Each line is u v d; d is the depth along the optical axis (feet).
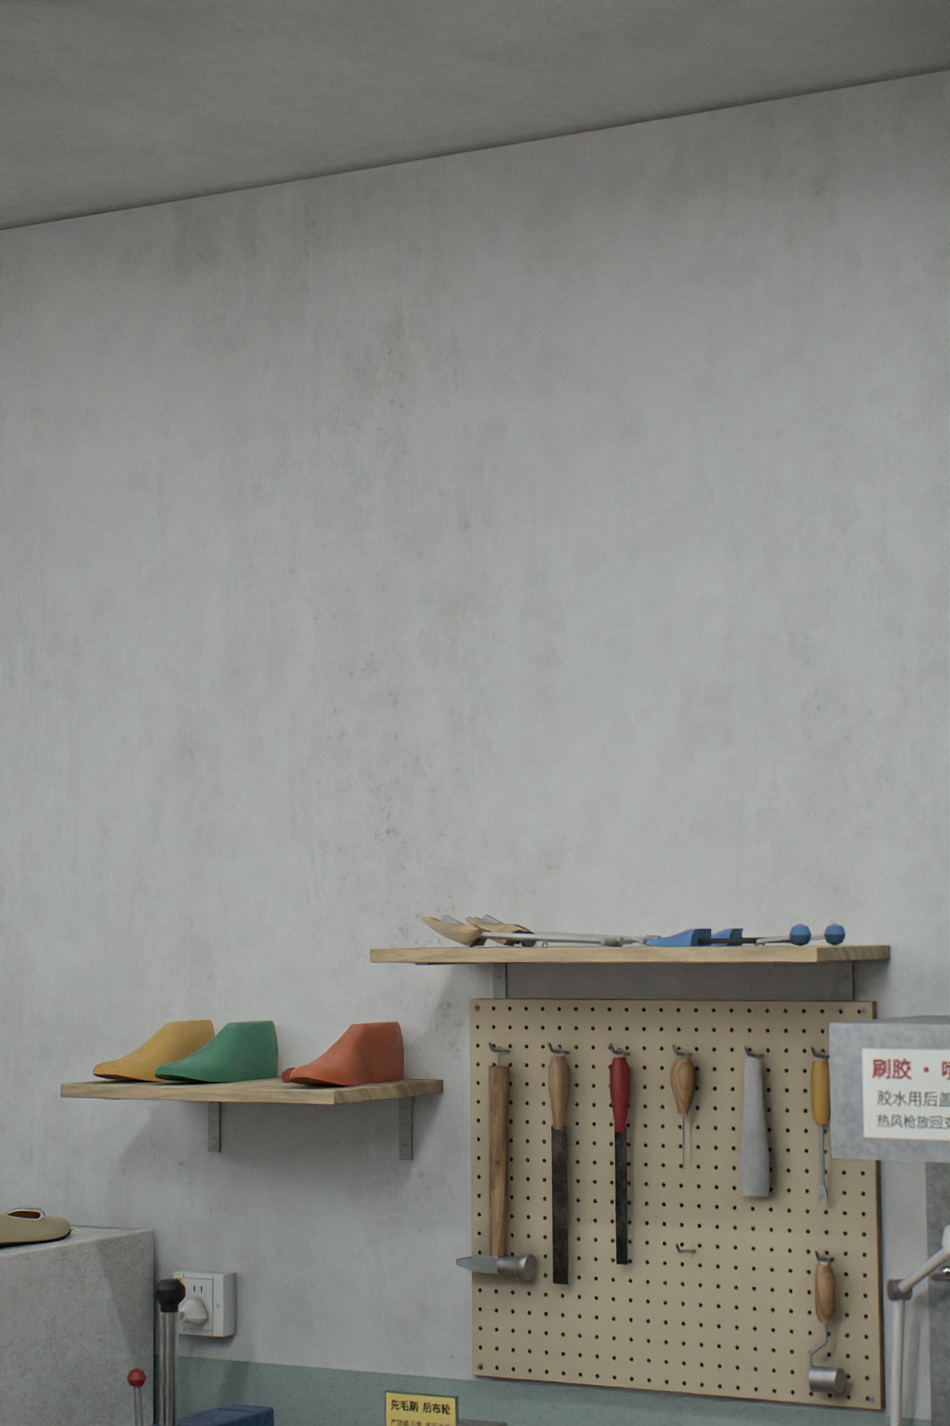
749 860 11.728
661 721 11.973
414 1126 12.465
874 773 11.472
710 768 11.844
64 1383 12.391
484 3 10.610
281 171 12.930
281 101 11.839
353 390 12.866
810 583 11.665
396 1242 12.475
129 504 13.473
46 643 13.676
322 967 12.760
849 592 11.575
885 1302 11.311
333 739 12.805
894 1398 11.106
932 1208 11.219
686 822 11.885
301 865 12.851
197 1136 13.049
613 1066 11.784
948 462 11.393
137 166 12.828
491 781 12.375
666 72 11.486
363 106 11.920
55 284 13.783
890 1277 11.307
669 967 11.883
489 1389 12.190
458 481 12.554
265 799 12.973
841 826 11.530
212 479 13.236
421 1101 12.455
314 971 12.780
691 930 11.143
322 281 12.989
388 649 12.686
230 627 13.132
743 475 11.850
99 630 13.518
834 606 11.605
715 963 11.777
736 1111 11.624
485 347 12.526
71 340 13.711
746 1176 11.491
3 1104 13.634
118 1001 13.325
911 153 11.557
